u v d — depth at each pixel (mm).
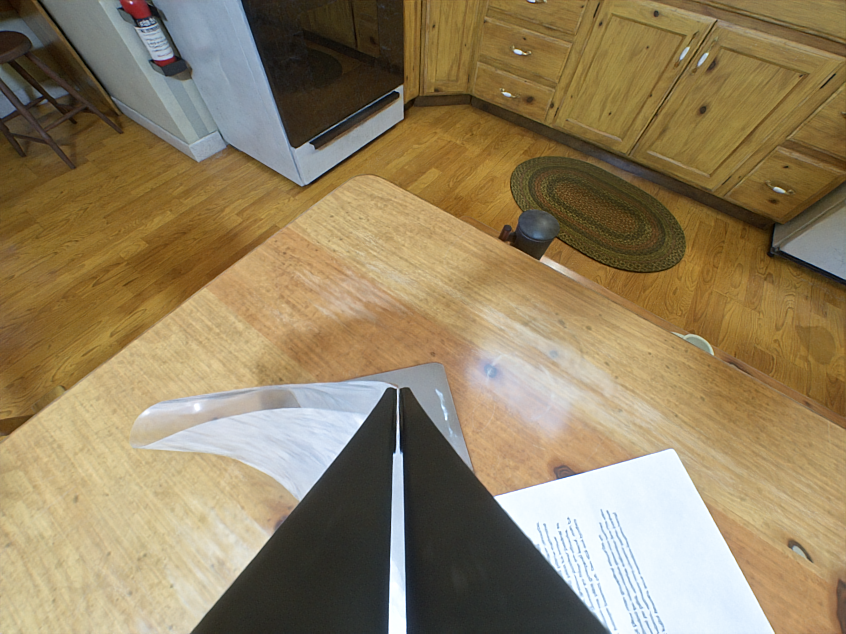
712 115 1293
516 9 1429
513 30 1494
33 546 223
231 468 256
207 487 248
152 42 1159
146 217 1382
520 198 1549
